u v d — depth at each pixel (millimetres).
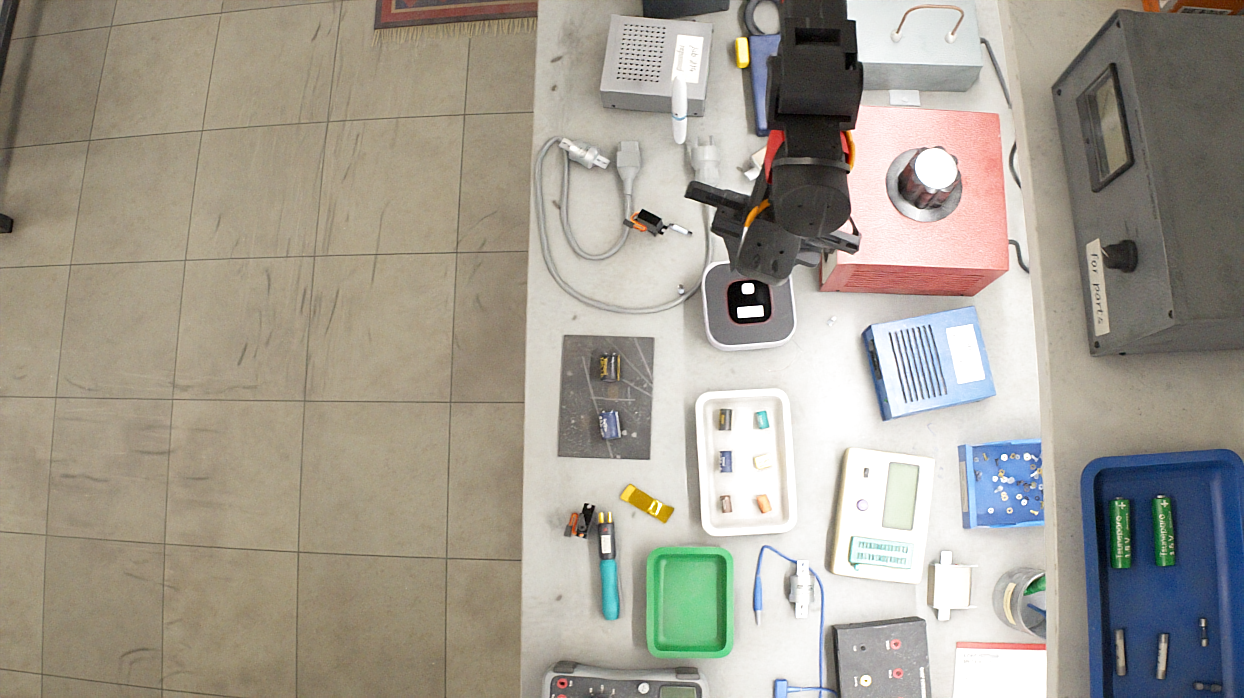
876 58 1069
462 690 1793
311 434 1905
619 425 1085
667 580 1051
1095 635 561
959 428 1063
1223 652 569
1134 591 582
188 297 1978
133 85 2089
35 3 2161
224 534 1877
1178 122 511
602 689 991
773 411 1077
